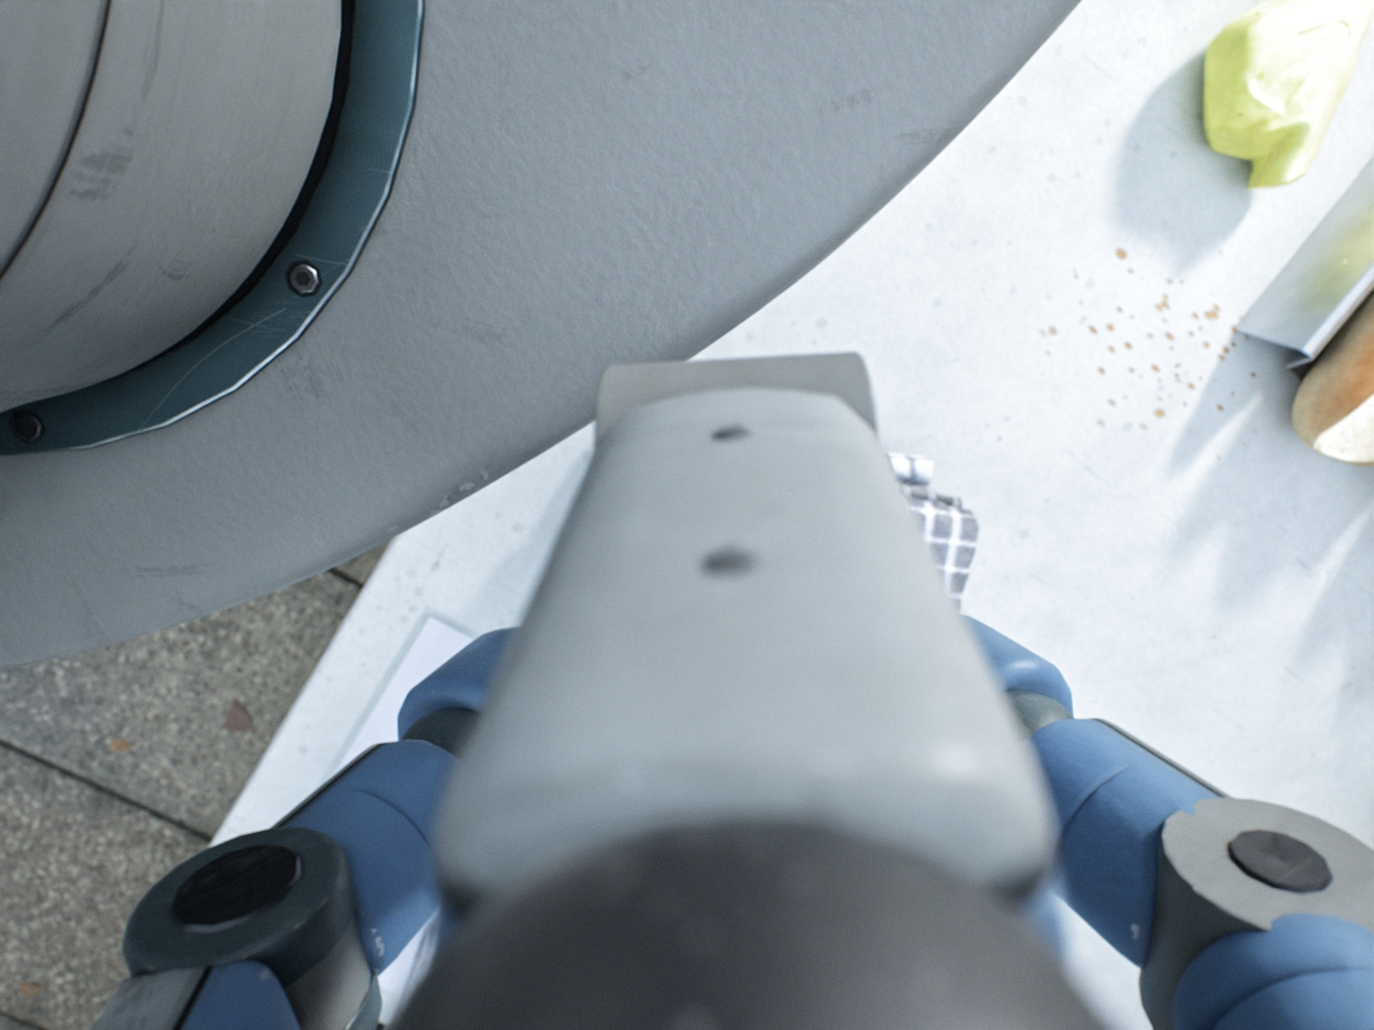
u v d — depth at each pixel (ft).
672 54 0.436
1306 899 0.246
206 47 0.297
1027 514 1.271
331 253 0.450
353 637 1.253
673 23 0.432
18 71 0.220
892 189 0.470
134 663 3.805
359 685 1.279
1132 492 1.273
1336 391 1.112
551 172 0.450
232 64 0.314
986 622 1.325
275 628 3.802
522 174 0.450
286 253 0.448
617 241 0.464
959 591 1.084
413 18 0.418
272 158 0.373
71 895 4.174
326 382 0.476
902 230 1.125
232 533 0.500
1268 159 1.068
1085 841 0.303
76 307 0.318
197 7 0.284
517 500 1.205
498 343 0.477
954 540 1.063
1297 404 1.181
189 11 0.280
